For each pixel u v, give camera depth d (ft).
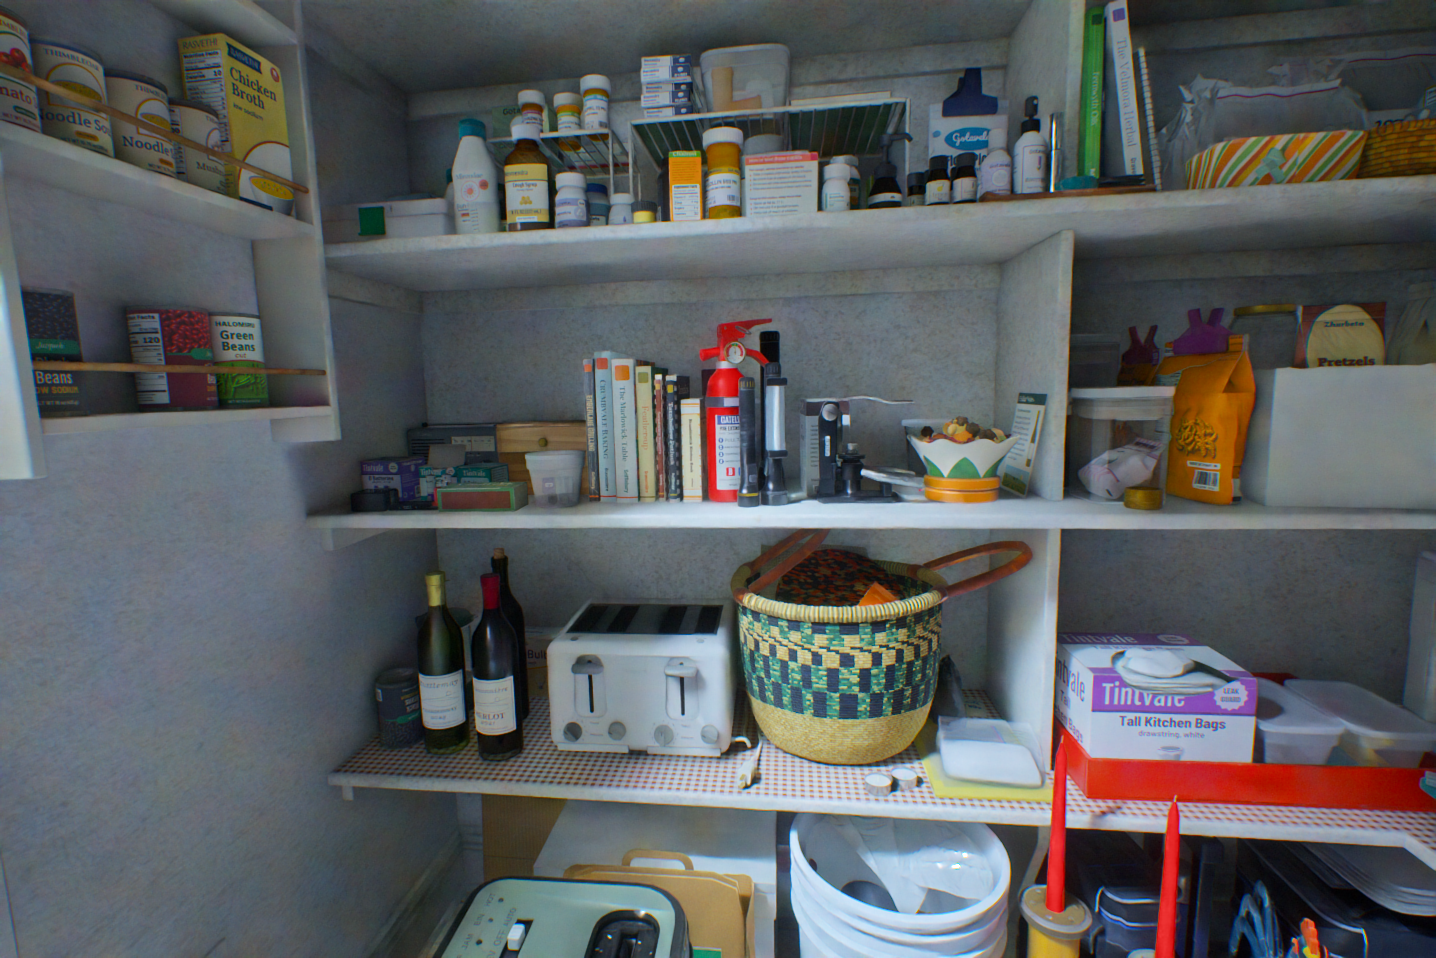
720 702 3.609
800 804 3.307
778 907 4.782
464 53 3.867
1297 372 2.955
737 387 3.443
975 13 3.595
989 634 4.310
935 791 3.310
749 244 3.291
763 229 3.013
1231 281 3.921
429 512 3.491
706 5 3.449
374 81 4.014
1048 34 3.275
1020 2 3.502
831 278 4.158
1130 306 4.010
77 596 2.371
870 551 4.407
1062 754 2.937
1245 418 3.027
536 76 4.175
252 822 3.137
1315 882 3.638
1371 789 3.093
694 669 3.545
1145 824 3.093
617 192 4.325
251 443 3.149
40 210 2.263
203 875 2.872
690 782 3.477
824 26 3.684
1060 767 2.943
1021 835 3.748
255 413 2.740
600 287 4.357
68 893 2.333
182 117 2.546
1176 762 3.177
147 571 2.631
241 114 2.776
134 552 2.580
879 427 4.296
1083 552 4.228
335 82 3.762
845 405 3.575
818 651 3.355
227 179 2.764
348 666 3.832
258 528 3.187
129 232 2.570
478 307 4.483
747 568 3.991
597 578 4.685
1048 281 3.301
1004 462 3.987
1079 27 3.027
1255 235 3.416
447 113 4.344
